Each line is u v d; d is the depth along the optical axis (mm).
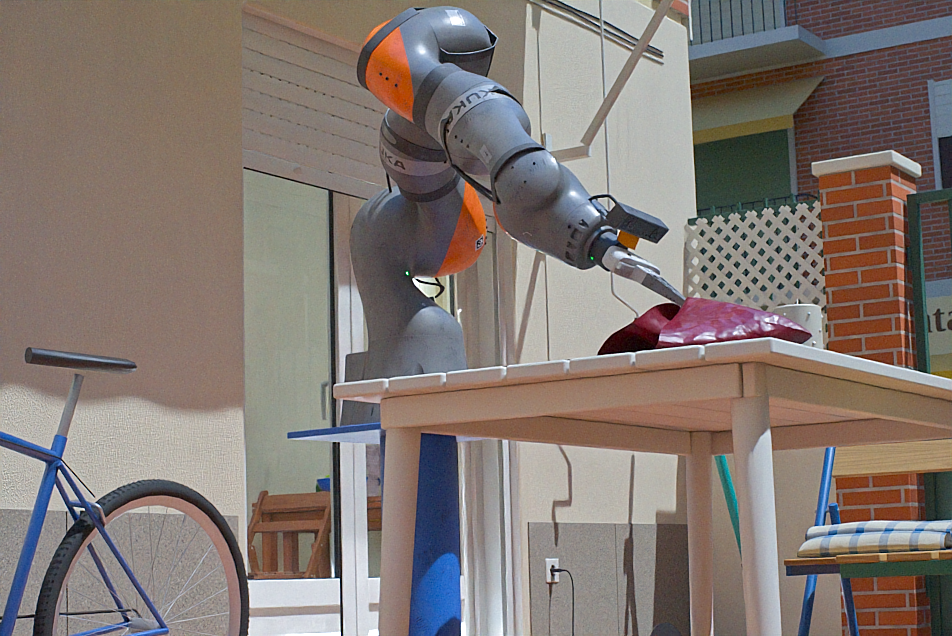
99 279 4432
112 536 4366
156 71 4684
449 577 3021
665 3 6105
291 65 5246
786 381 2287
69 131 4394
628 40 6957
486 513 6034
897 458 3570
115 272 4482
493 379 2375
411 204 3081
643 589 6598
